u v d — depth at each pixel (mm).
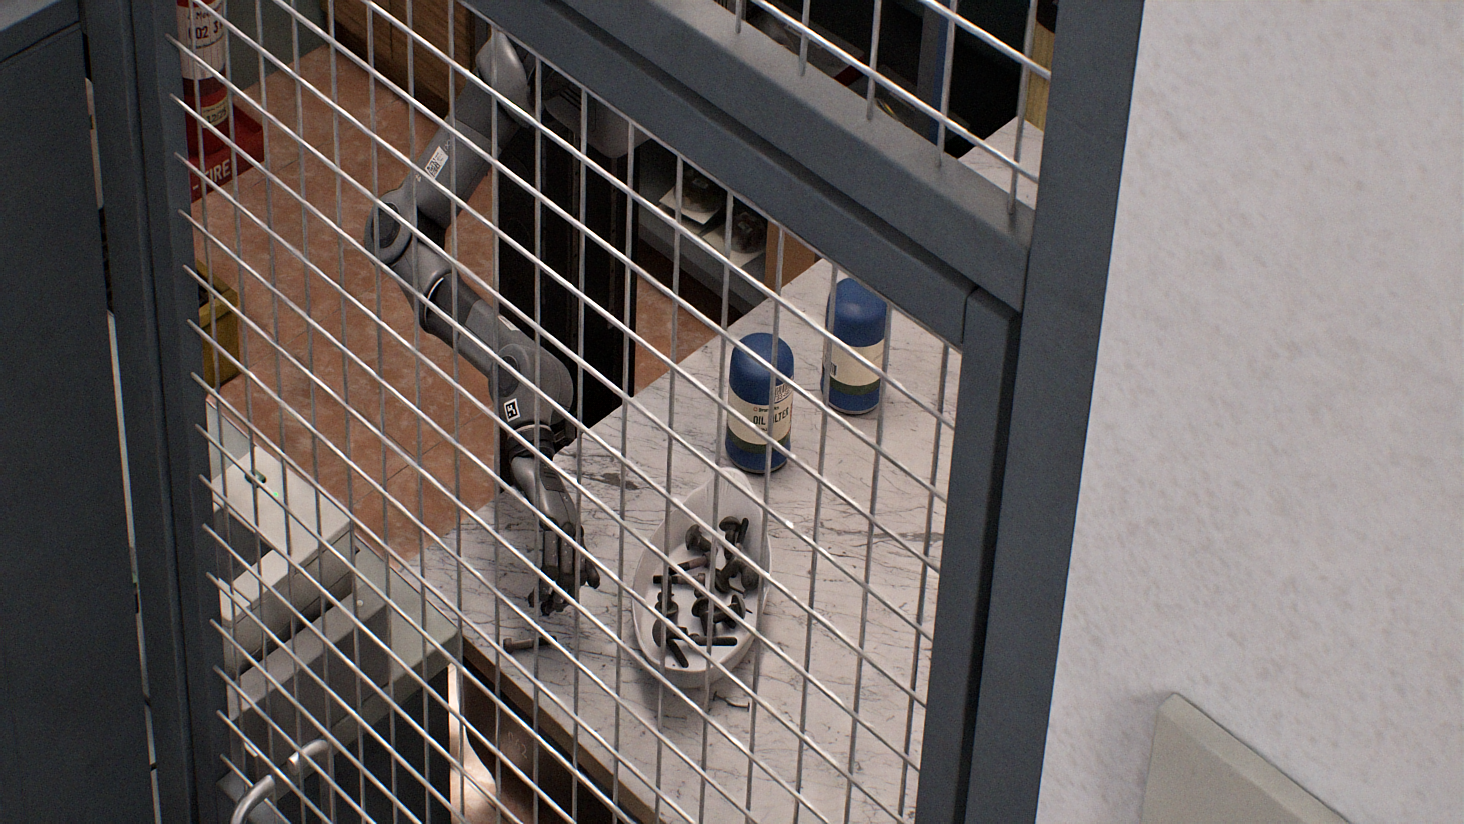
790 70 1707
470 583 3333
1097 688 1664
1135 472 1574
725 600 3316
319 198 5346
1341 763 1532
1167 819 1625
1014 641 1706
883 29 4908
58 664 2614
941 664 1778
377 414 4878
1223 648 1571
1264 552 1520
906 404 3627
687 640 2008
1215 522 1540
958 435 1687
